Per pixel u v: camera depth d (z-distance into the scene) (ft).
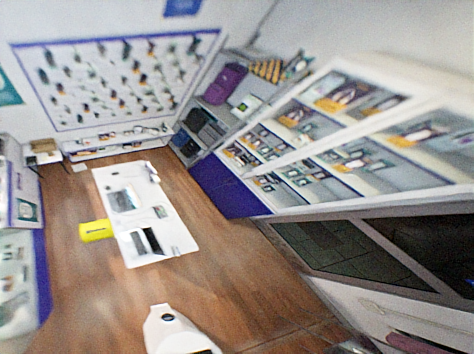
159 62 4.821
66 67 4.556
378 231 3.929
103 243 6.657
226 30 4.633
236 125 5.261
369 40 3.197
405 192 2.819
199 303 5.524
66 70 4.419
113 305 5.496
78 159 8.973
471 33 2.420
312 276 5.597
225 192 6.596
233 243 6.651
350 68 2.923
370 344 3.945
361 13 3.183
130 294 5.671
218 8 4.072
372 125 2.902
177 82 5.976
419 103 2.453
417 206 3.315
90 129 7.528
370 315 4.512
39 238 6.096
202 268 6.132
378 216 3.831
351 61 2.890
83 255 6.396
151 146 9.560
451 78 2.482
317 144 3.655
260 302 5.538
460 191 2.384
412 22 2.776
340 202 3.613
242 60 4.480
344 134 3.239
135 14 3.808
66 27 3.748
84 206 7.620
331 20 3.533
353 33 3.335
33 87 4.896
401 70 2.648
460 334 3.314
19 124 6.248
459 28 2.479
